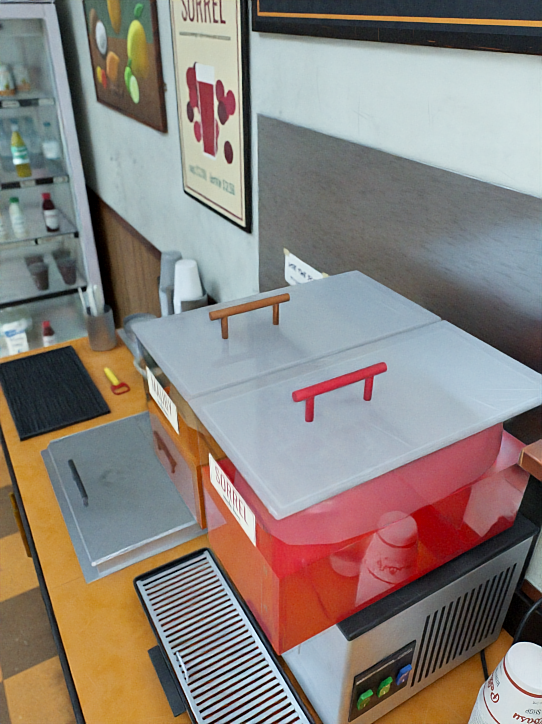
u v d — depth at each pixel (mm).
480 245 846
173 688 891
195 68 1493
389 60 916
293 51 1131
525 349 824
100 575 1101
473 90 795
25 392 1598
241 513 610
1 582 2140
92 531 1159
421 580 743
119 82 2059
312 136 1138
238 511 617
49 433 1465
